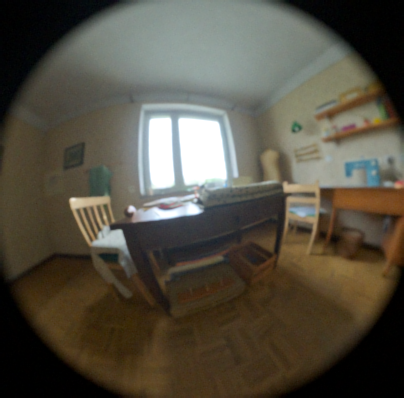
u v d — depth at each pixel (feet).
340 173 1.584
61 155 1.764
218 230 1.335
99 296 1.155
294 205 3.844
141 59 1.228
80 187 2.369
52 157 1.509
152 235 1.066
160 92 3.047
